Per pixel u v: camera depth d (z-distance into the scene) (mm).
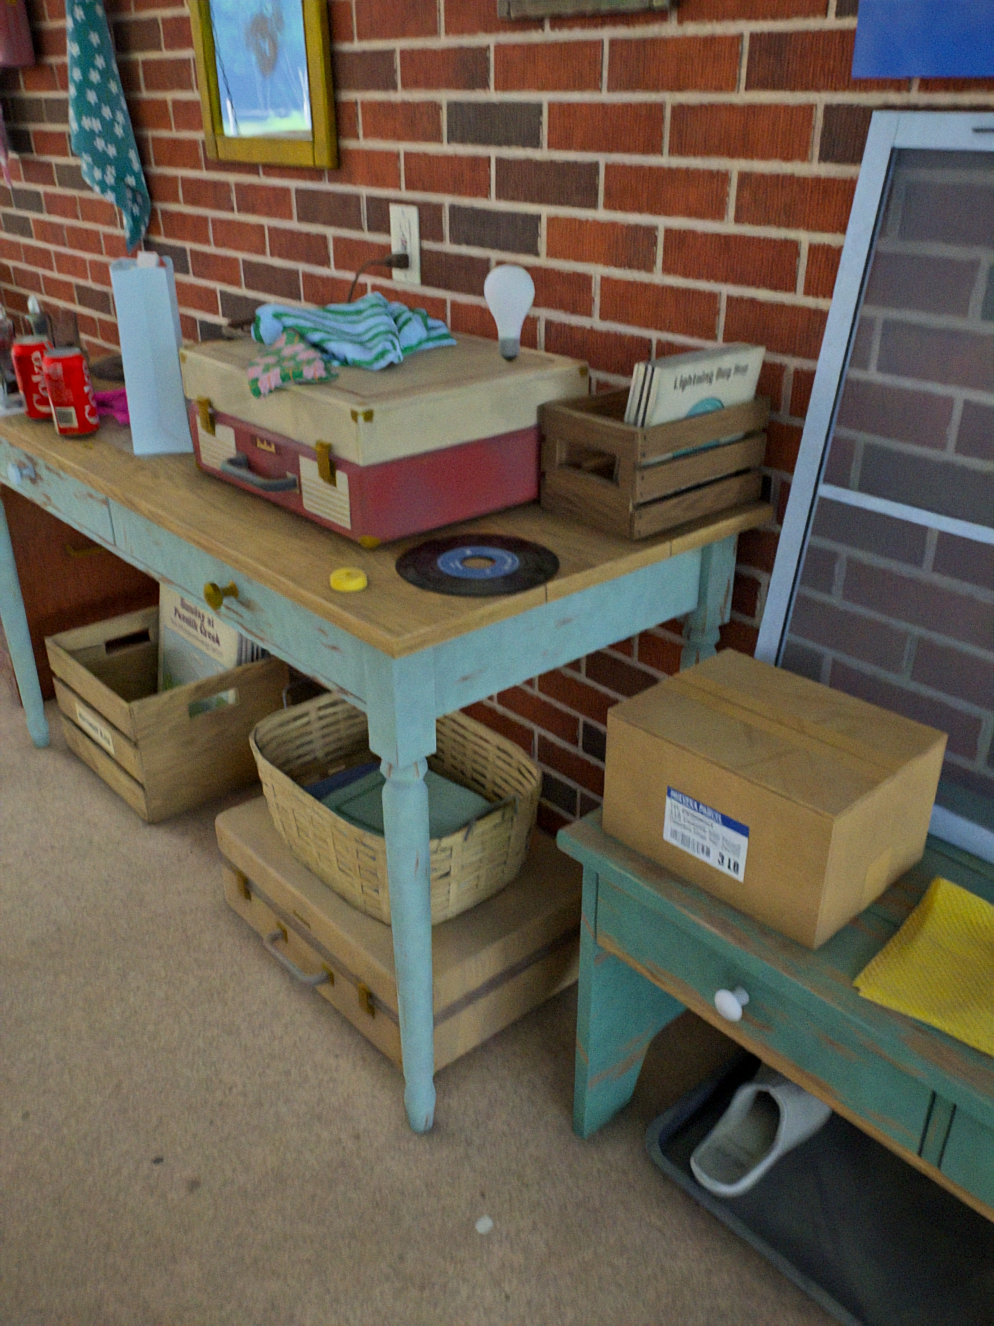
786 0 1186
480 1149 1404
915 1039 952
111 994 1643
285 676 2112
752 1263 1269
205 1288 1239
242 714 2074
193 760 2035
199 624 2144
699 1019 1605
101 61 2224
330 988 1608
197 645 2163
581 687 1792
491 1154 1398
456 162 1639
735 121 1275
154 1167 1379
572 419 1269
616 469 1276
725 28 1252
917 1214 1322
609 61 1379
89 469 1497
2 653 2390
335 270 1953
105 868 1911
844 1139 1417
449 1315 1213
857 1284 1244
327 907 1571
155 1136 1420
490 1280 1249
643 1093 1485
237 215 2138
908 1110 984
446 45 1585
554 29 1429
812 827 1002
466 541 1253
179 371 1521
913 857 1159
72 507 1673
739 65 1251
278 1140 1415
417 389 1215
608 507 1269
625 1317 1212
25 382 1675
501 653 1219
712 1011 1146
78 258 2739
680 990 1175
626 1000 1366
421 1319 1209
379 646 1055
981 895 1125
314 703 1760
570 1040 1568
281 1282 1246
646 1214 1324
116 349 2743
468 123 1595
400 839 1206
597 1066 1373
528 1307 1221
